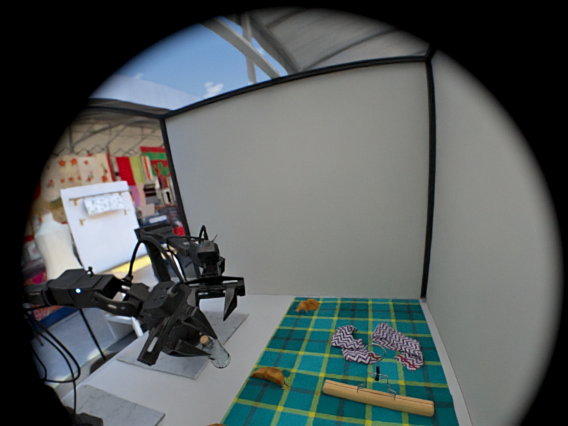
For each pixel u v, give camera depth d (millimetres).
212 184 1078
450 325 669
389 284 1026
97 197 2153
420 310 922
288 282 1168
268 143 939
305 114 858
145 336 958
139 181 4609
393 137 807
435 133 747
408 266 973
